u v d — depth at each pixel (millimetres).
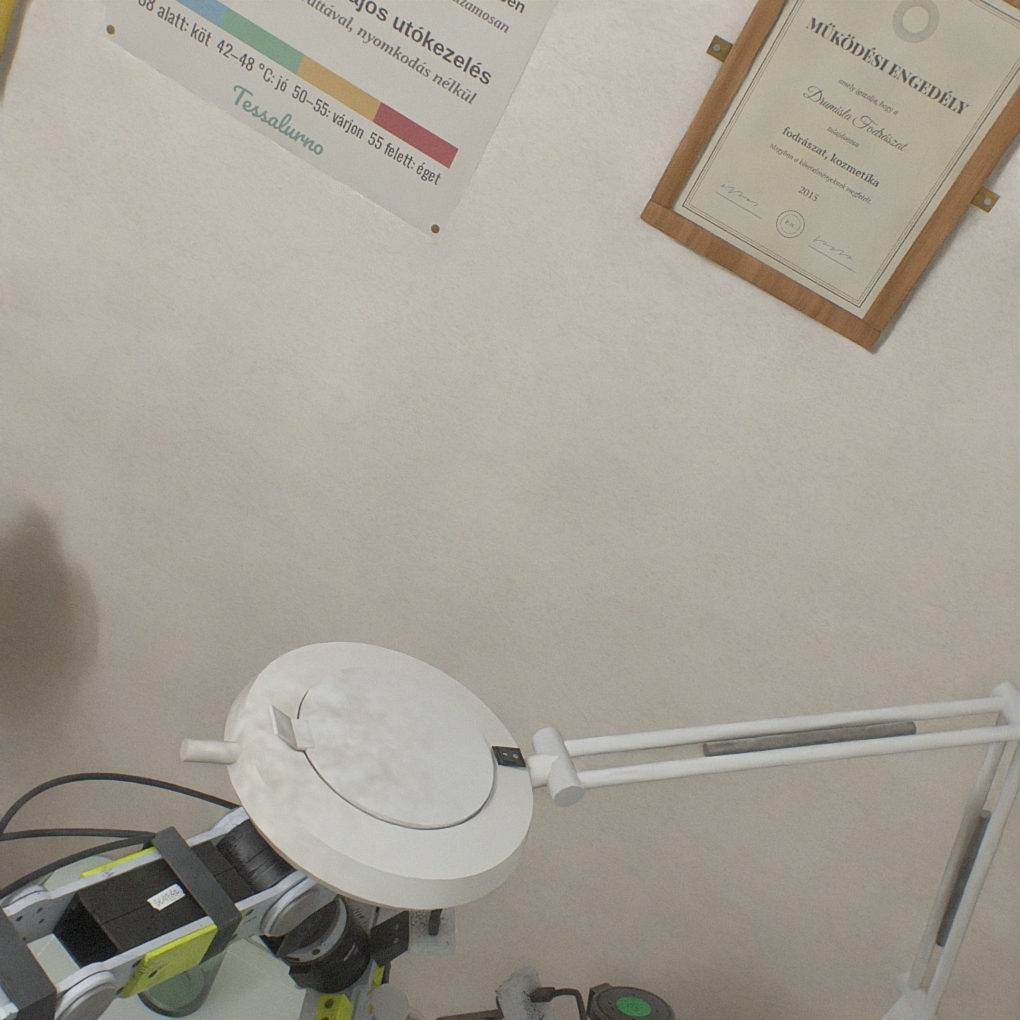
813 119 1453
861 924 1823
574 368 1634
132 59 1633
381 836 960
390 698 1047
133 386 1801
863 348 1537
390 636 1846
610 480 1677
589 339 1616
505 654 1810
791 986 1889
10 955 914
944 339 1511
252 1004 1598
